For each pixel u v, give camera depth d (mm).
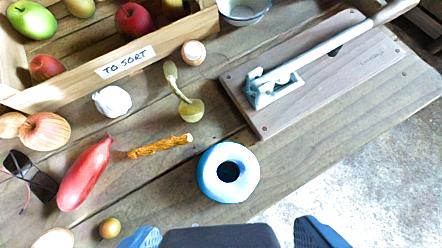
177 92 349
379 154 1095
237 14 443
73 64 416
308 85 354
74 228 312
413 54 387
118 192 328
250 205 309
